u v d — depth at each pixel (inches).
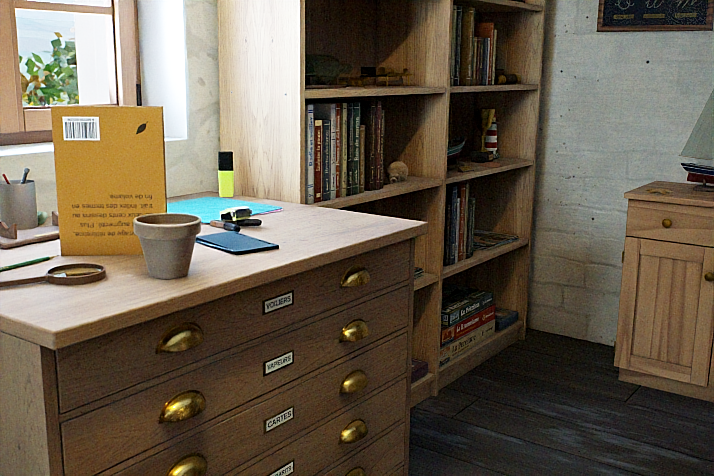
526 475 94.86
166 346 50.41
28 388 44.96
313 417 65.41
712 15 120.30
